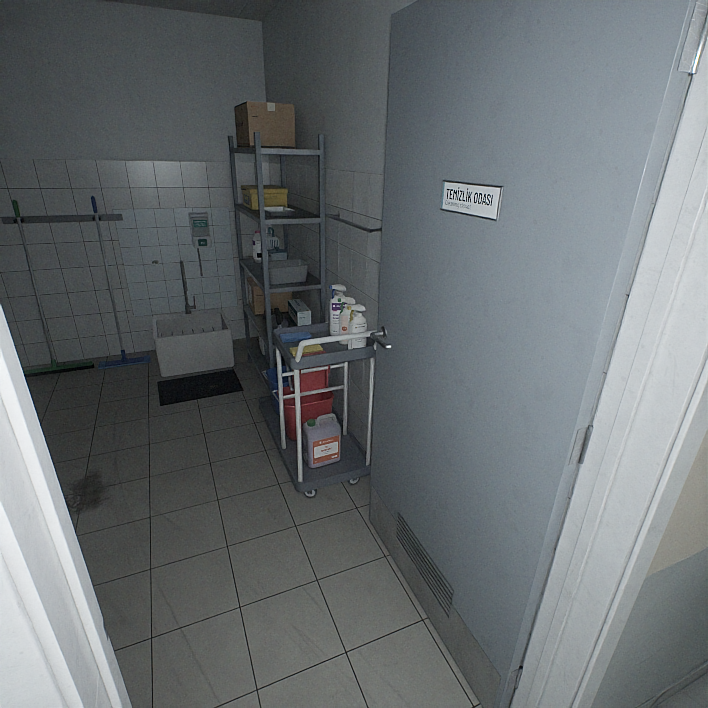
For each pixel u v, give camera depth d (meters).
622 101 0.756
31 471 0.454
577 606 1.086
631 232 0.785
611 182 0.795
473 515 1.359
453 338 1.319
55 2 2.935
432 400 1.484
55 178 3.295
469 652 1.500
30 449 0.445
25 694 0.455
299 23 2.683
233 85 3.512
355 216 2.333
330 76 2.375
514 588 1.225
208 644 1.656
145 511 2.257
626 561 0.950
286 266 2.821
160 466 2.580
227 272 4.054
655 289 0.800
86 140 3.283
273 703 1.483
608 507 0.961
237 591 1.858
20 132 3.120
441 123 1.221
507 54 0.972
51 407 3.140
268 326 2.865
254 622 1.737
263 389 3.442
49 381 3.487
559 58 0.855
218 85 3.472
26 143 3.156
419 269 1.438
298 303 3.297
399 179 1.471
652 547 0.943
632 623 1.112
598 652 1.064
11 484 0.409
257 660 1.608
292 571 1.952
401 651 1.648
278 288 2.793
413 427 1.638
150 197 3.584
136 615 1.753
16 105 3.057
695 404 0.778
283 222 2.644
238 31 3.388
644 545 0.922
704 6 0.657
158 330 3.871
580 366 0.915
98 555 2.008
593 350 0.881
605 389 0.925
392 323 1.671
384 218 1.607
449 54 1.148
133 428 2.925
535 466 1.079
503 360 1.130
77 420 2.997
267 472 2.552
